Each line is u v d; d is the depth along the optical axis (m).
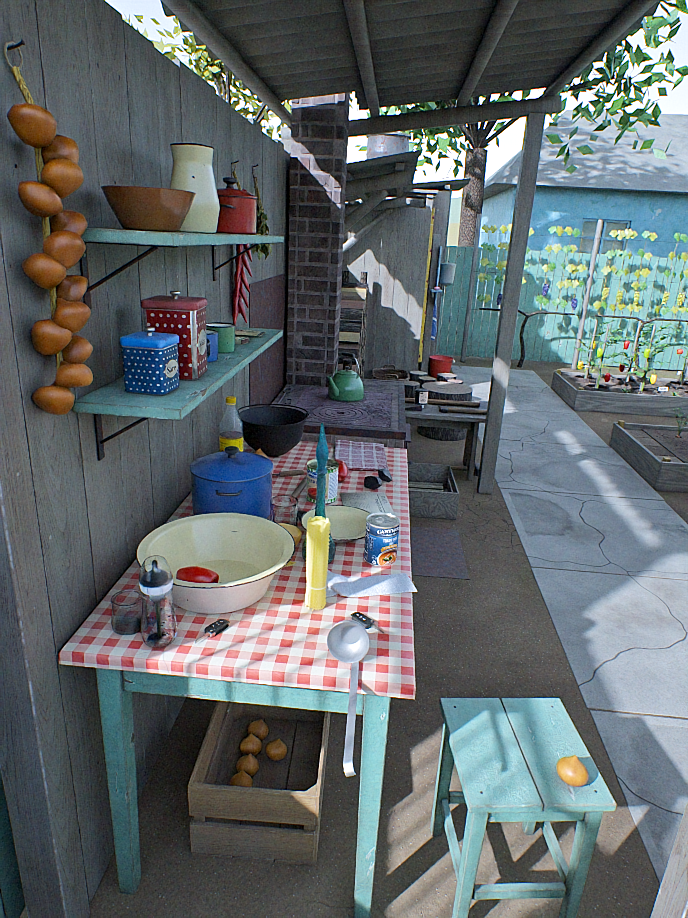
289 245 3.307
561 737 1.471
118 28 1.275
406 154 3.440
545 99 3.259
